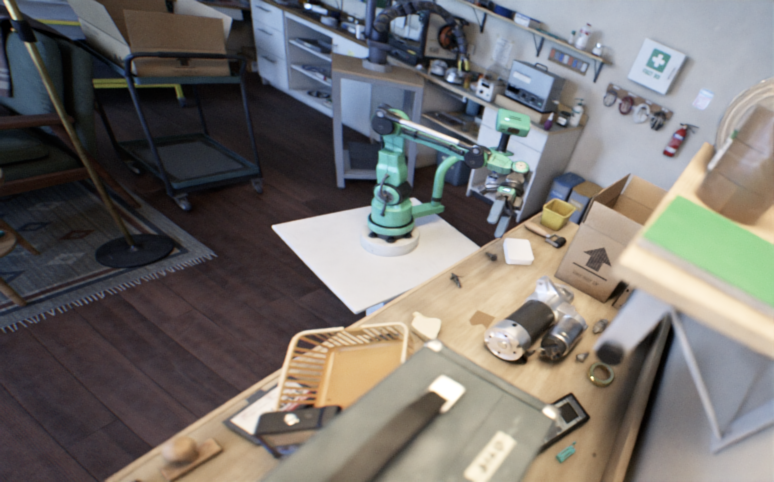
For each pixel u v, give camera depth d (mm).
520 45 2481
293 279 1492
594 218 815
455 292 779
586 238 857
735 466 332
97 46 1145
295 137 2414
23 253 1058
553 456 563
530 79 2096
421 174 2666
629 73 2224
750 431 340
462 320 723
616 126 2557
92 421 828
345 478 217
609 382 716
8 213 1133
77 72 1050
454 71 2178
